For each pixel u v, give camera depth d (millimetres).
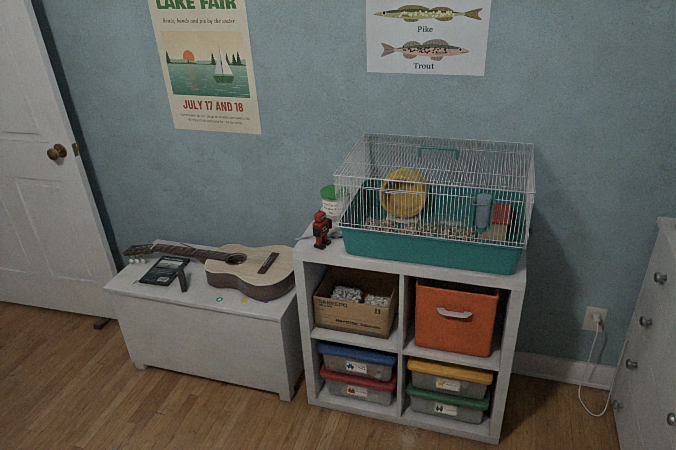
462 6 1636
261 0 1814
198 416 2154
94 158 2409
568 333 2130
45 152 2250
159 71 2076
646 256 1870
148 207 2464
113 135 2308
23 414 2203
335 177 2083
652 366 1630
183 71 2042
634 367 1808
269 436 2055
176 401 2228
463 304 1733
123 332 2282
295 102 1970
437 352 1866
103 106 2244
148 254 2354
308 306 1920
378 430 2057
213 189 2295
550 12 1575
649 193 1757
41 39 2000
